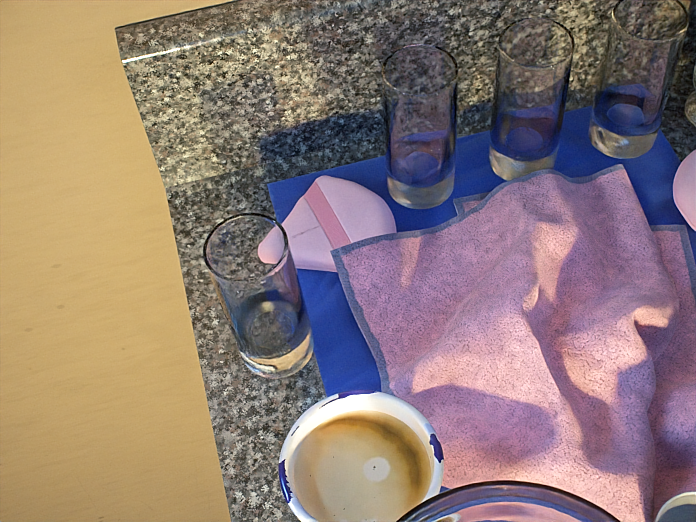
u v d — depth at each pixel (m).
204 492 0.945
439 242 0.509
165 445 0.847
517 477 0.408
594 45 0.546
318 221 0.509
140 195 0.583
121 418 0.790
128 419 0.794
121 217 0.595
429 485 0.377
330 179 0.527
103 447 0.821
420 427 0.384
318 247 0.499
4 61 0.481
